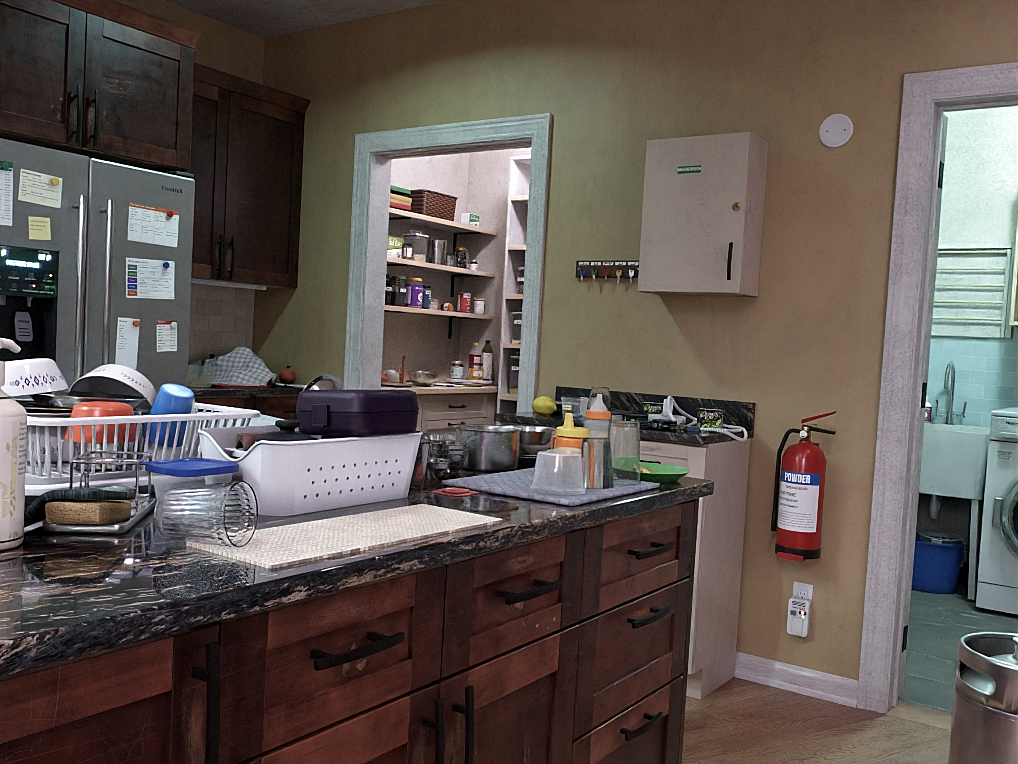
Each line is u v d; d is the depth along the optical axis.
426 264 5.728
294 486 1.364
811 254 3.338
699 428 3.234
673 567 1.924
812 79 3.330
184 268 3.740
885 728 3.072
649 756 1.915
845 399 3.276
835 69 3.284
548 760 1.582
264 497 1.356
